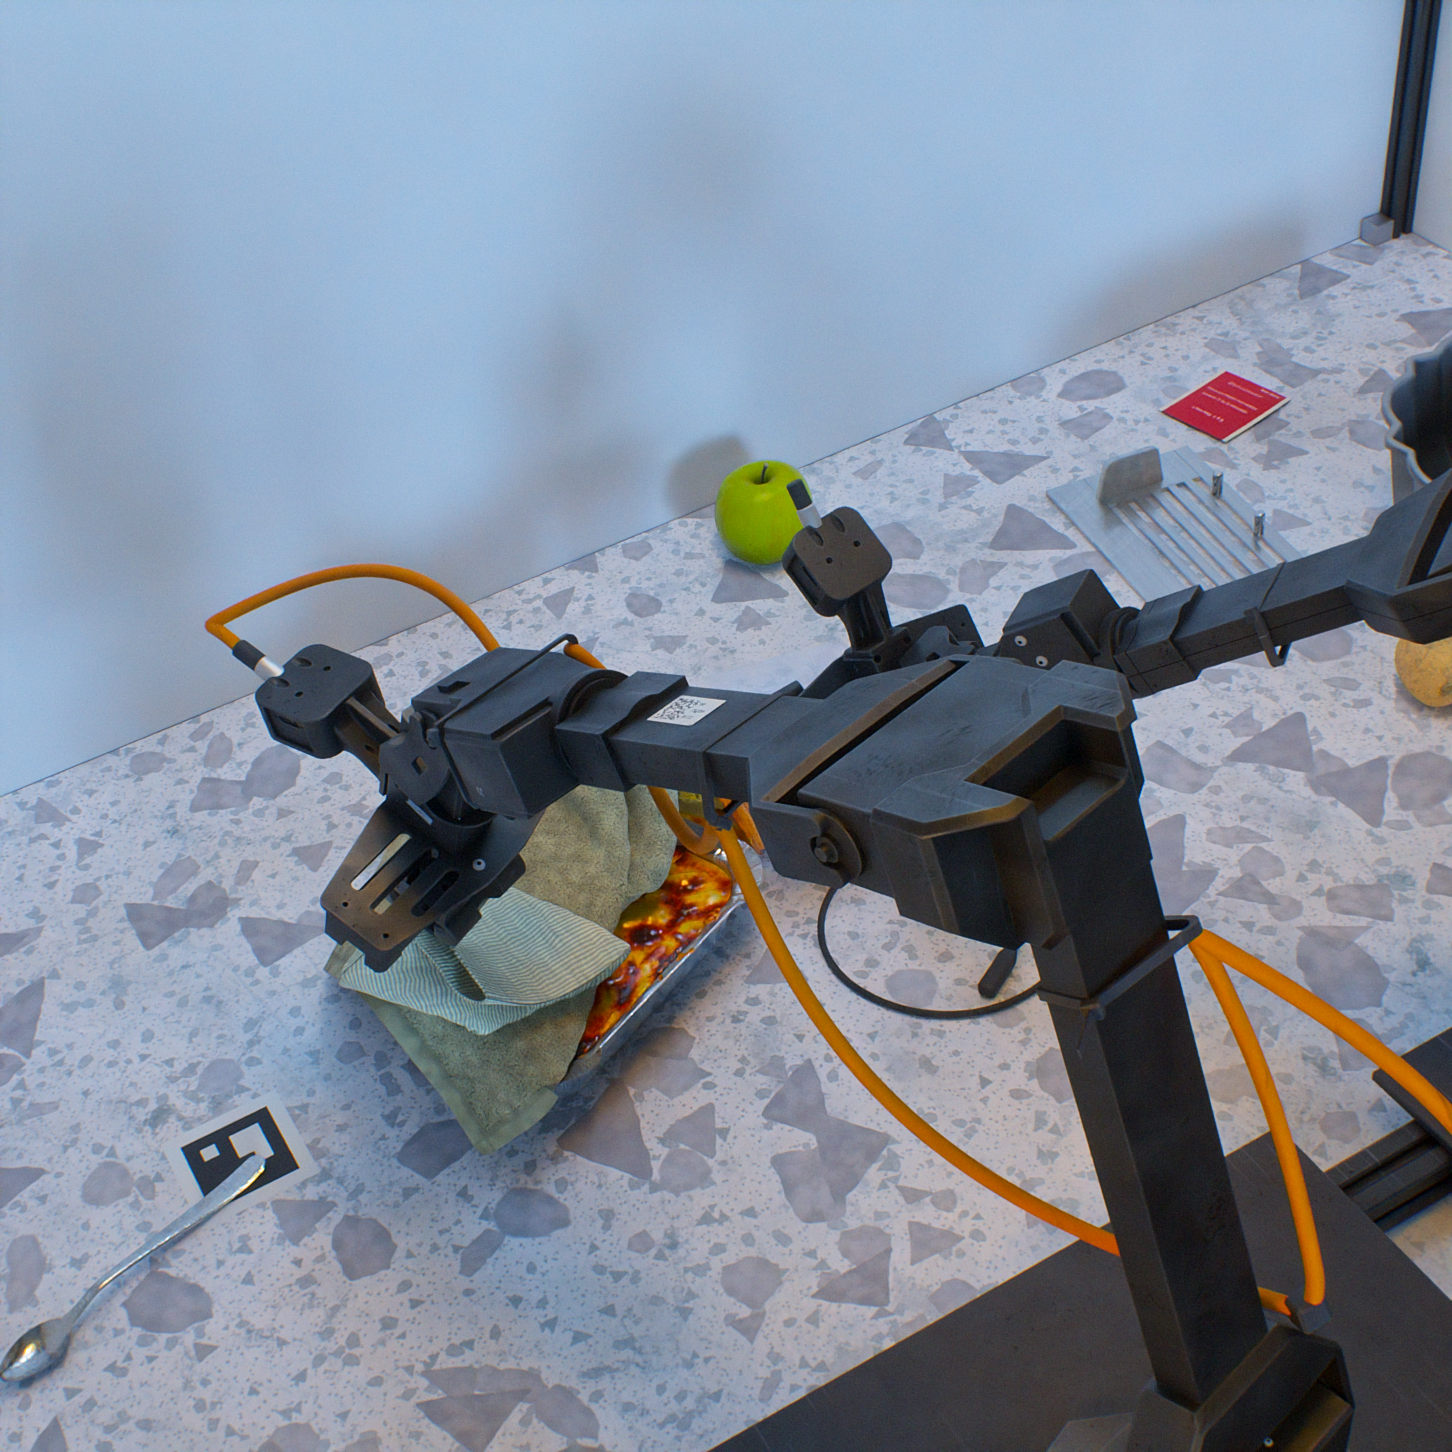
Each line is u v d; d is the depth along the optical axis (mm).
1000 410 1636
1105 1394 971
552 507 1508
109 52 1183
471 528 1483
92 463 1313
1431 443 1496
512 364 1426
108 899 1329
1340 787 1297
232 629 1430
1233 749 1331
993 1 1460
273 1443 1035
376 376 1379
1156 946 691
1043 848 646
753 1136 1144
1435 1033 1151
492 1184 1138
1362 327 1673
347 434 1392
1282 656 1006
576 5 1307
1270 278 1740
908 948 1234
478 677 925
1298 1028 1163
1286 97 1645
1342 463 1542
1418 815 1274
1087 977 671
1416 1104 1074
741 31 1375
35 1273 1123
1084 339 1679
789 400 1563
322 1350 1071
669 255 1441
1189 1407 754
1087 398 1636
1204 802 1299
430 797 971
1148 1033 696
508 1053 1118
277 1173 1157
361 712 1018
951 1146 823
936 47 1457
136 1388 1065
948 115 1493
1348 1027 694
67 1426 1053
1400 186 1734
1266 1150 1062
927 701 715
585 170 1373
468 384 1418
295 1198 1143
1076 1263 1024
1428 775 1298
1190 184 1644
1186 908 1236
